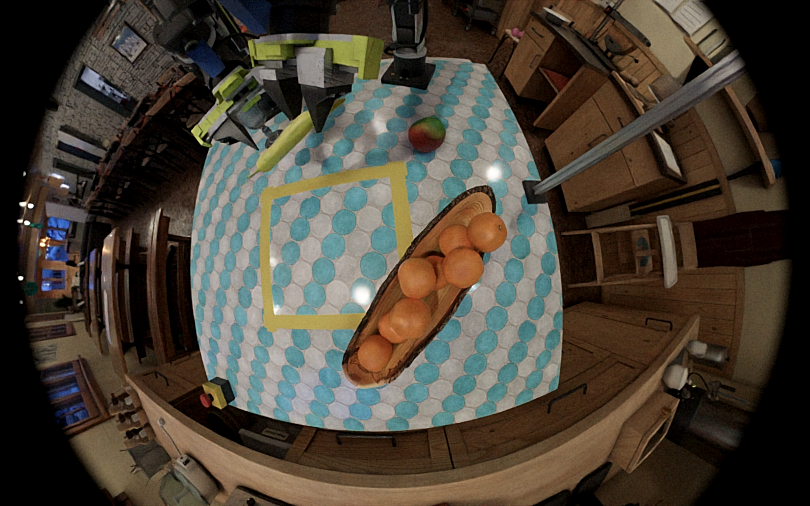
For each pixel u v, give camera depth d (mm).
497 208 331
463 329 307
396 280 260
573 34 498
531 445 218
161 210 721
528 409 329
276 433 360
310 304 312
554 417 270
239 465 162
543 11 475
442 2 1657
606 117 533
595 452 160
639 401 170
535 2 775
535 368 294
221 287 314
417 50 286
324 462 232
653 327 352
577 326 693
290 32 64
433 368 299
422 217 329
